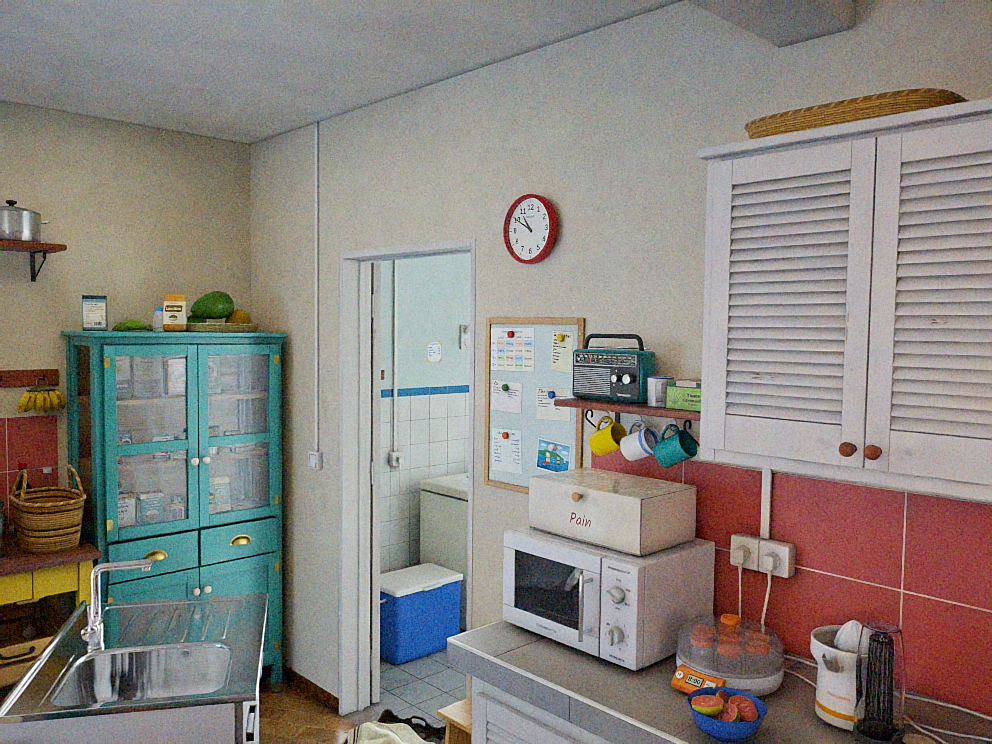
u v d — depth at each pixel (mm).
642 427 2247
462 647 2118
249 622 2544
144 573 3435
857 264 1610
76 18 2451
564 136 2597
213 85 3120
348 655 3675
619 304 2458
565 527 2161
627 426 2450
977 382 1464
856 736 1582
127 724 1987
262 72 2952
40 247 3288
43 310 3523
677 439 2131
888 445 1577
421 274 4952
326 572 3731
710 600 2152
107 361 3289
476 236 2916
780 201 1738
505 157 2796
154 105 3416
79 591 3150
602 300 2505
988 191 1453
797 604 2063
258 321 4134
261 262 4092
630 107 2406
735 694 1725
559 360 2630
